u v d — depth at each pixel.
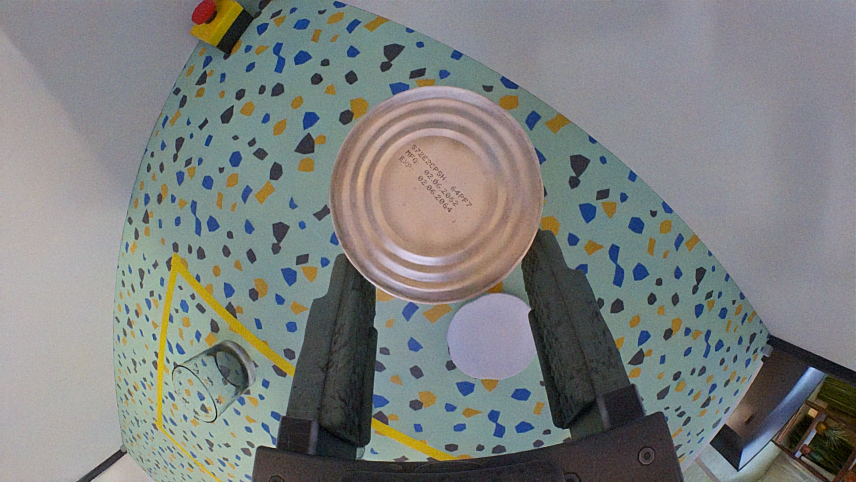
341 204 0.107
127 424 0.398
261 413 0.358
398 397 0.345
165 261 0.345
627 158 0.297
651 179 0.295
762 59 0.073
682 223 0.317
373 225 0.106
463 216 0.103
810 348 0.209
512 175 0.101
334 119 0.321
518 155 0.101
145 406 0.381
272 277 0.338
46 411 0.171
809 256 0.131
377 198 0.106
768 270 0.212
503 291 0.330
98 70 0.170
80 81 0.151
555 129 0.315
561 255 0.104
